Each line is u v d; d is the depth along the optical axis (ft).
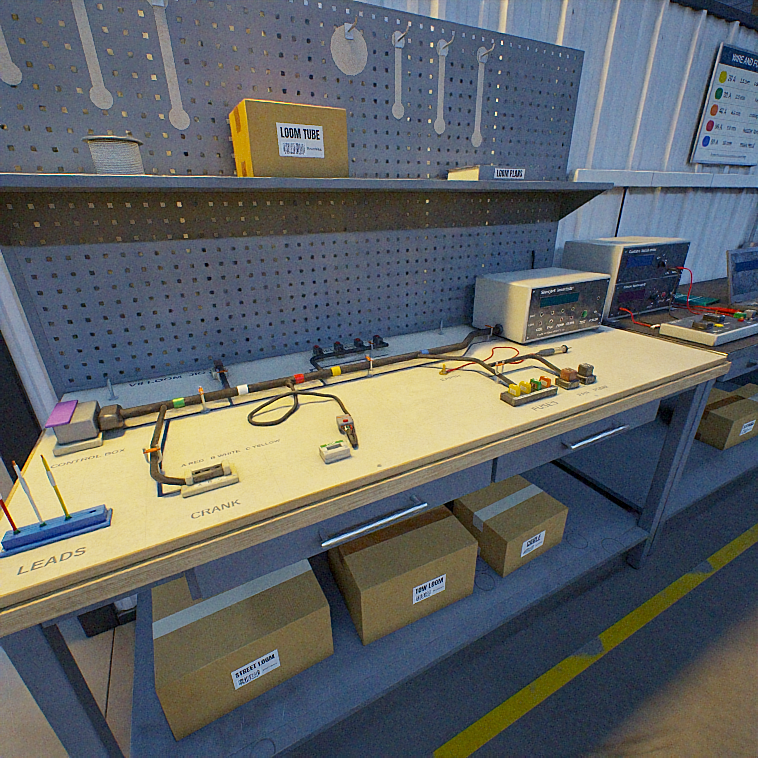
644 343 4.356
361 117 3.753
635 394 3.346
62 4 2.648
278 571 3.659
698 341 4.307
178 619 3.245
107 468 2.400
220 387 3.474
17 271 3.011
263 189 3.181
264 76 3.296
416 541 3.875
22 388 3.385
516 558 4.316
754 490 6.526
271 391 3.378
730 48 5.819
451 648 3.637
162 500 2.124
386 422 2.853
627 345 4.305
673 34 5.371
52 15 2.645
